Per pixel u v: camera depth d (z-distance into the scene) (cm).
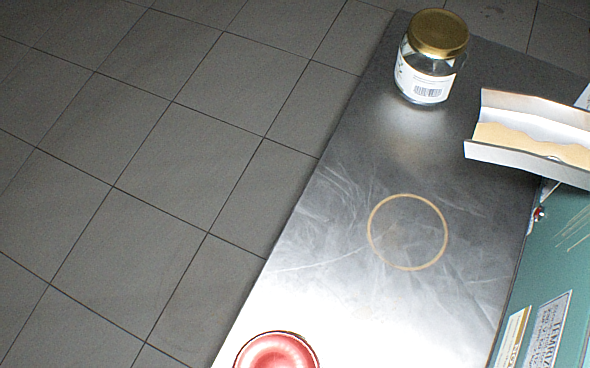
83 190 135.9
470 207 43.8
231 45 159.6
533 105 25.6
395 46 53.1
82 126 146.6
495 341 35.9
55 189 136.4
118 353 114.3
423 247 42.2
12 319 118.4
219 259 125.3
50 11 173.0
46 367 112.5
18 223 131.6
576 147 25.0
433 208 43.9
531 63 51.7
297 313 39.9
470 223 43.0
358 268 41.5
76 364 113.0
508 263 41.1
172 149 141.3
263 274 41.5
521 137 26.0
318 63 154.6
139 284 122.6
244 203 132.5
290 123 144.2
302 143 140.8
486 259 41.4
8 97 153.9
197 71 154.9
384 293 40.4
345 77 151.6
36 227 130.8
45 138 145.1
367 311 39.7
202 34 162.6
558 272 28.7
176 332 116.6
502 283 40.3
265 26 163.2
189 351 114.4
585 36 159.0
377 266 41.5
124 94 151.7
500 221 43.0
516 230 42.5
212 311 119.0
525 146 25.6
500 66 51.5
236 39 160.8
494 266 41.1
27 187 137.0
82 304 120.5
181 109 148.0
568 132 25.4
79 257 126.4
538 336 27.2
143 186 135.9
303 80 151.6
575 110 24.3
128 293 121.5
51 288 122.4
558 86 50.1
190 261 125.3
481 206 43.8
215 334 116.2
